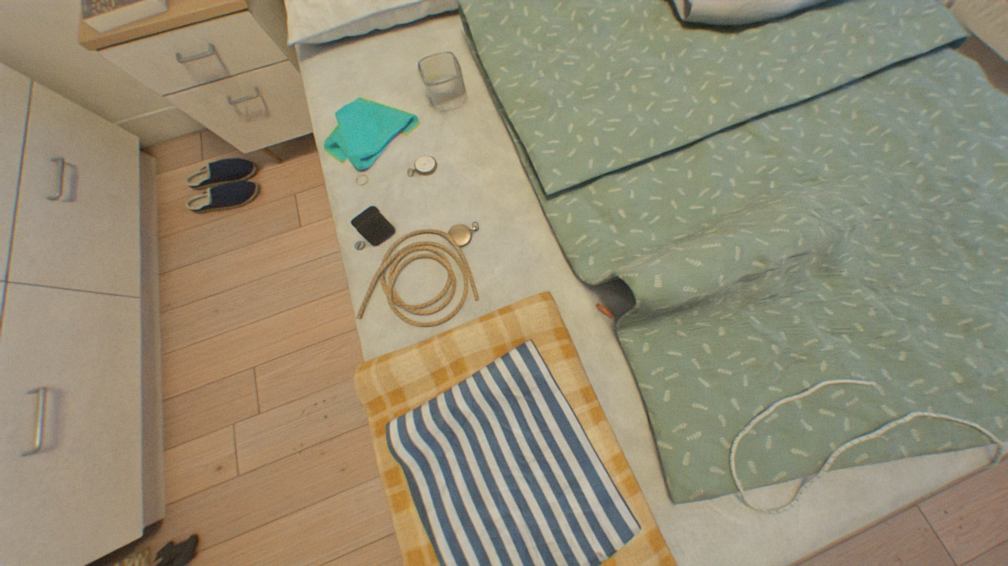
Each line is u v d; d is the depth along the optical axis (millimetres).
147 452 893
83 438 752
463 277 530
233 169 1163
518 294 525
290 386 978
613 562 394
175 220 1164
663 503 431
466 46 699
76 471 723
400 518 413
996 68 1183
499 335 465
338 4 633
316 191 1189
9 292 723
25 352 714
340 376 983
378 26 690
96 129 1035
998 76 1185
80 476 726
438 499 411
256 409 959
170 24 711
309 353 1007
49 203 850
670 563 396
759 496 431
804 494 431
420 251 553
